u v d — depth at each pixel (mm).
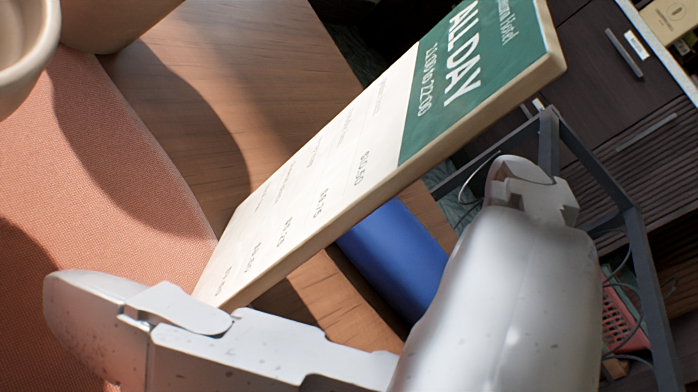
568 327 111
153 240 289
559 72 149
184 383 123
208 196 333
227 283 245
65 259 252
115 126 311
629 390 2146
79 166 282
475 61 183
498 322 112
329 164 241
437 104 185
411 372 107
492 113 159
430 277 378
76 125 294
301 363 123
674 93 1941
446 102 180
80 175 280
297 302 336
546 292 118
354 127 248
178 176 324
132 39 327
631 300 2358
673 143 1967
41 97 288
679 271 2451
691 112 1922
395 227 379
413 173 177
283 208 253
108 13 294
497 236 136
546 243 135
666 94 1955
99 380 234
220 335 129
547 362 106
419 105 199
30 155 267
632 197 2066
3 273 230
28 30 192
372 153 205
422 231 397
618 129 2056
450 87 186
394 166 179
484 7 213
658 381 798
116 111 318
